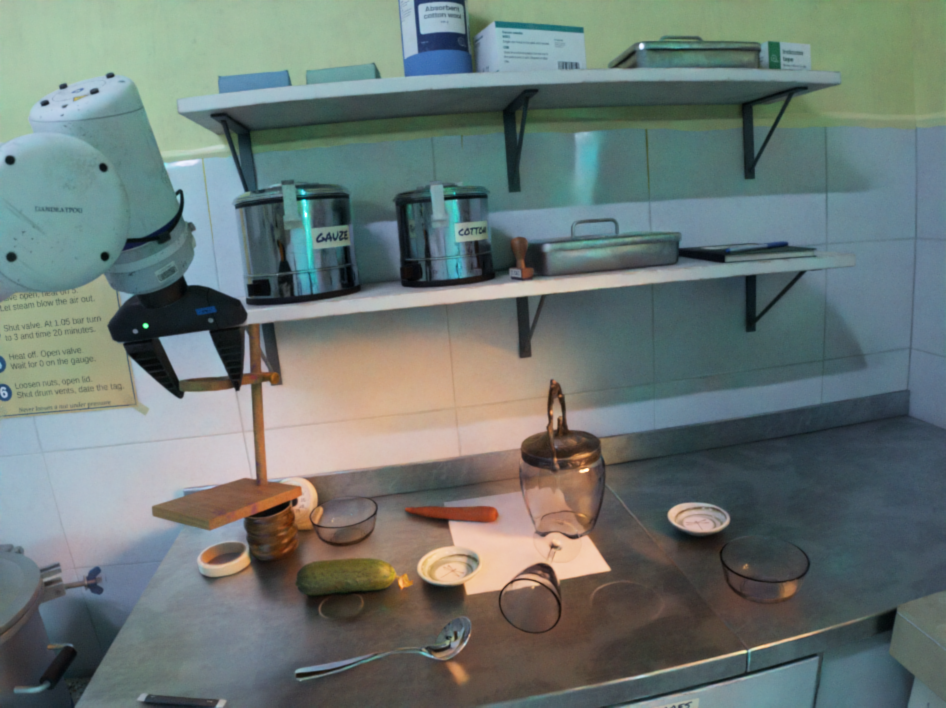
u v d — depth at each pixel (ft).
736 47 2.993
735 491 3.429
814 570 2.582
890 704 2.463
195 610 2.678
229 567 2.967
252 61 3.272
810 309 4.029
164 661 2.319
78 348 3.398
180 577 2.967
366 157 3.440
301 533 3.382
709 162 3.727
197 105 2.646
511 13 3.423
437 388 3.765
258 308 2.787
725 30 3.602
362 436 3.757
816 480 3.437
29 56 3.068
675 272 3.022
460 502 3.626
